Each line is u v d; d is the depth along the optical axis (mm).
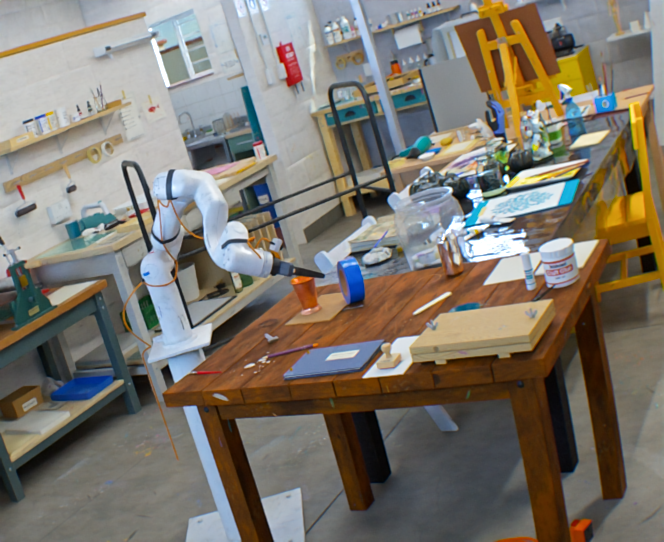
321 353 2600
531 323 2122
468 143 5143
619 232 3826
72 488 4465
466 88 5657
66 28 9860
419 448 3619
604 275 4579
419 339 2309
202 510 3785
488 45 4961
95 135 6244
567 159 3871
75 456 4876
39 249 5732
